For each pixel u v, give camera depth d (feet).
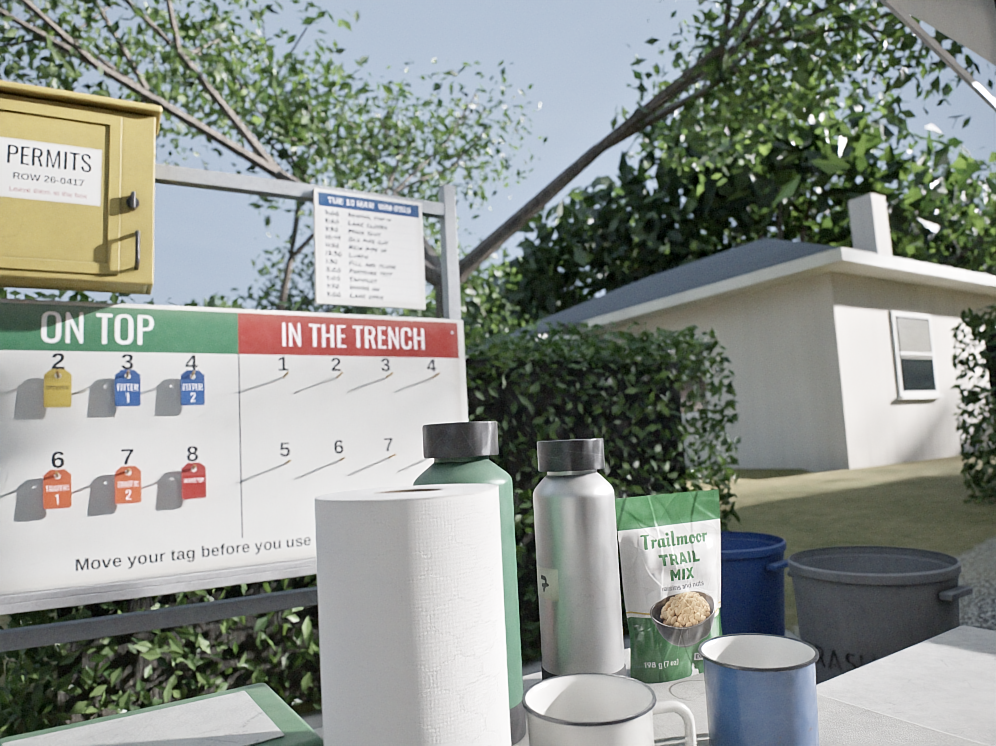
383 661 1.149
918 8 5.236
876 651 5.744
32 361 4.767
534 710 1.413
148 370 5.152
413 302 6.354
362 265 6.136
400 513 1.172
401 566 1.163
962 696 2.714
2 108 4.525
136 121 4.977
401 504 1.174
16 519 4.616
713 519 2.460
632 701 1.548
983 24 5.941
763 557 7.363
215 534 5.269
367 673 1.154
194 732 1.448
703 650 1.768
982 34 5.916
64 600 4.414
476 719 1.181
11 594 4.560
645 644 2.276
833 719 1.875
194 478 5.169
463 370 6.547
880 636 5.732
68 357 4.886
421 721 1.139
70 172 4.717
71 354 4.898
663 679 2.255
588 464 2.144
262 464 5.508
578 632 2.067
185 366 5.291
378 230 6.252
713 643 1.824
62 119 4.724
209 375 5.375
